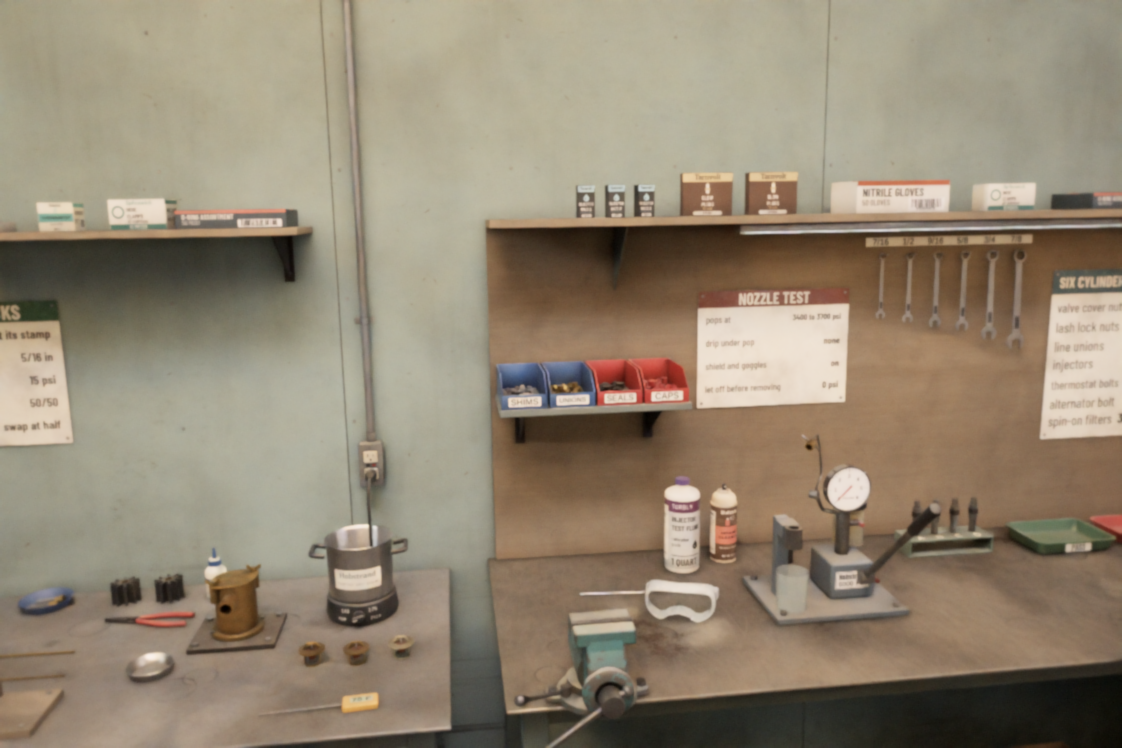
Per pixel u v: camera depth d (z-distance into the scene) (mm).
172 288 2054
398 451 2190
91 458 2098
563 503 2247
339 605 1941
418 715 1591
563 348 2177
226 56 1983
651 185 2025
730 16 2110
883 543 2319
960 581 2075
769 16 2122
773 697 1672
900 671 1677
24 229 1991
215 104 1997
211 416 2117
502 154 2098
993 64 2214
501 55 2059
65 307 2031
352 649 1777
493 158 2097
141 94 1974
